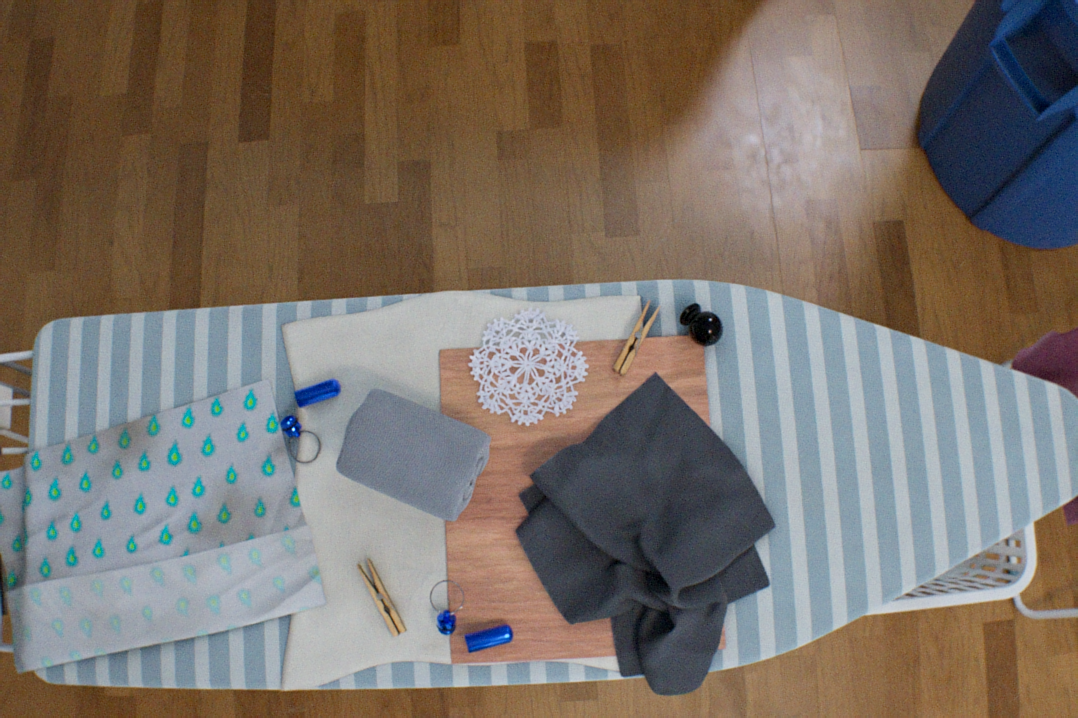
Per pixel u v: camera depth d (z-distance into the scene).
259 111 1.961
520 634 0.845
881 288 1.823
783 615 0.841
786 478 0.868
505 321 0.906
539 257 1.865
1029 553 1.489
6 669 1.730
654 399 0.885
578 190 1.891
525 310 0.911
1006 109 1.504
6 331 1.882
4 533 0.901
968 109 1.628
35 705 1.713
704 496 0.862
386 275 1.870
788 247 1.849
